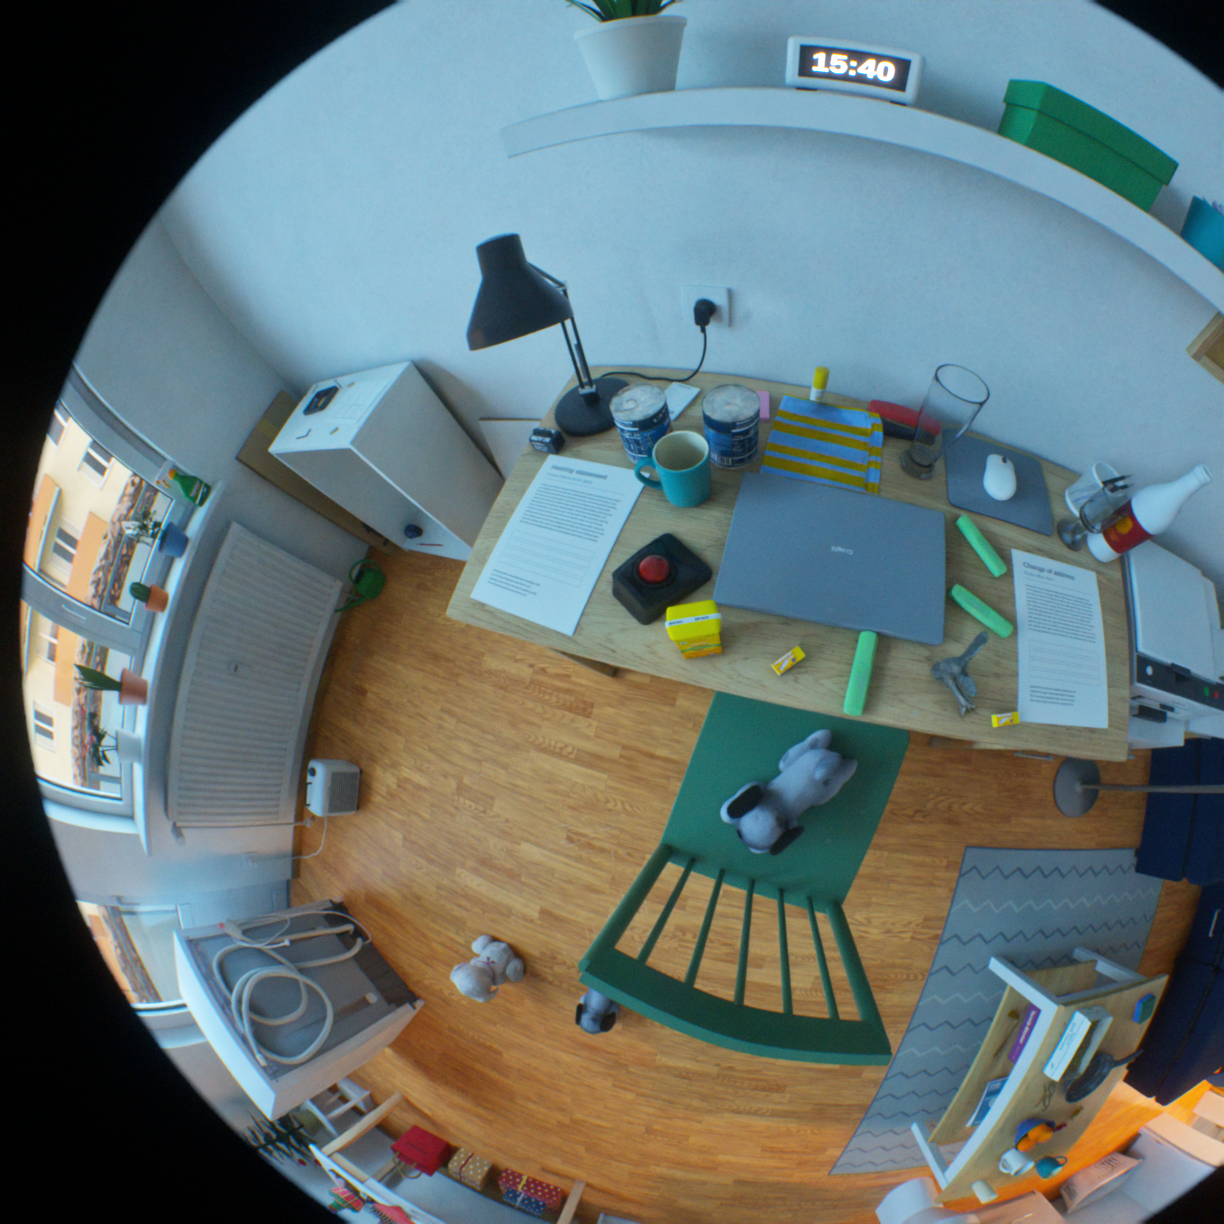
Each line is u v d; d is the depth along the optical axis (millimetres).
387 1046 742
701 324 574
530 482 632
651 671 541
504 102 179
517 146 184
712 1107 812
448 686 1266
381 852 1061
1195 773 883
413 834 1097
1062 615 567
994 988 945
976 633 559
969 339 504
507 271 285
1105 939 957
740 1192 606
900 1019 935
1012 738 513
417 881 1043
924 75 140
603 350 696
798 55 121
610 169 324
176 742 443
